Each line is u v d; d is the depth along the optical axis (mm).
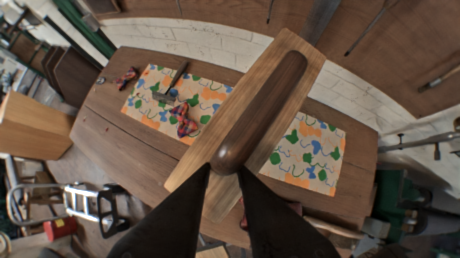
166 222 56
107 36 560
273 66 164
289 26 273
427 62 131
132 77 548
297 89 162
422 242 795
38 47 781
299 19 245
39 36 736
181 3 293
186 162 146
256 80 161
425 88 160
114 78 556
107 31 512
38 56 982
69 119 1255
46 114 868
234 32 375
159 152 464
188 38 460
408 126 341
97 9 303
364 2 140
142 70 562
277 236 51
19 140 532
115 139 474
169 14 340
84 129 483
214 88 530
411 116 296
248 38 380
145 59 580
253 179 107
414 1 73
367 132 485
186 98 517
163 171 446
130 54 596
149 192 424
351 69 295
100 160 448
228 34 390
